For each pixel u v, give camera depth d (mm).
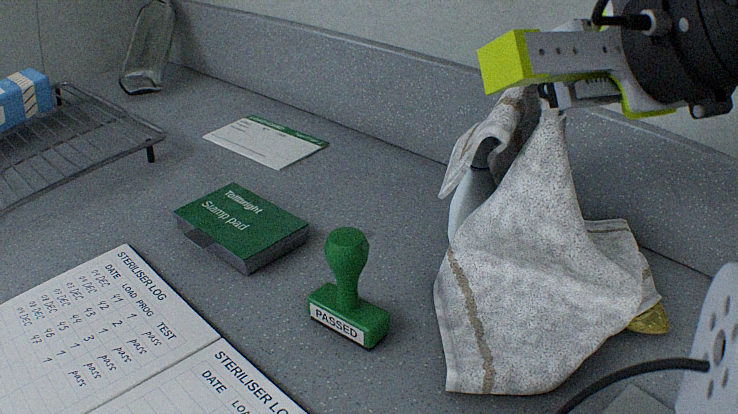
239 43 778
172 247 494
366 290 450
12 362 356
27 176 604
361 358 390
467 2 549
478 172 465
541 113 390
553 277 407
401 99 624
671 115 452
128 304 418
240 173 604
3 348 366
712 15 215
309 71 705
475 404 356
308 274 466
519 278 414
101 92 819
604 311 383
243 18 754
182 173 604
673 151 442
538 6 501
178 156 637
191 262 477
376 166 616
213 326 414
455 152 455
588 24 285
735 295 168
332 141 666
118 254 471
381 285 455
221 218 501
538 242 384
